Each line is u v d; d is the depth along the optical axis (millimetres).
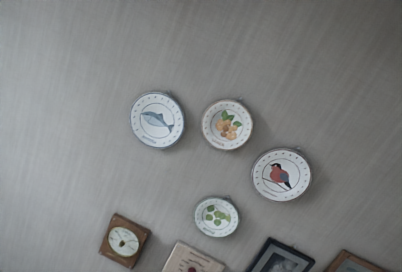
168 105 779
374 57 662
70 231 998
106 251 969
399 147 715
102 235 978
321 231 827
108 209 939
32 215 1006
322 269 866
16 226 1036
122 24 742
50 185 950
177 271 949
